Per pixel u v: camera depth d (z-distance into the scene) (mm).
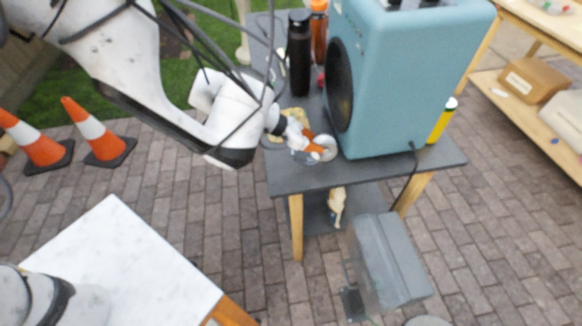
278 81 1026
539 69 1682
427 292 567
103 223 687
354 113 618
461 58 532
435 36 481
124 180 1618
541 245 1317
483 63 2363
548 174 1589
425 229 1382
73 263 623
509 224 1390
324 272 1256
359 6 504
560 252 1294
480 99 2044
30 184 1612
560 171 1602
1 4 192
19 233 1410
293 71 882
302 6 3226
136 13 268
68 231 675
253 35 356
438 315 1134
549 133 1529
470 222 1402
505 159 1666
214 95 454
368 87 548
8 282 380
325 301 1176
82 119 1499
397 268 599
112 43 262
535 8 1448
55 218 1463
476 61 1851
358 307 1022
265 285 1228
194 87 466
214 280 1241
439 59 524
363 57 514
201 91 464
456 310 1145
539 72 1661
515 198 1488
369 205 1254
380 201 1266
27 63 2183
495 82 1850
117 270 611
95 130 1569
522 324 1108
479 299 1169
